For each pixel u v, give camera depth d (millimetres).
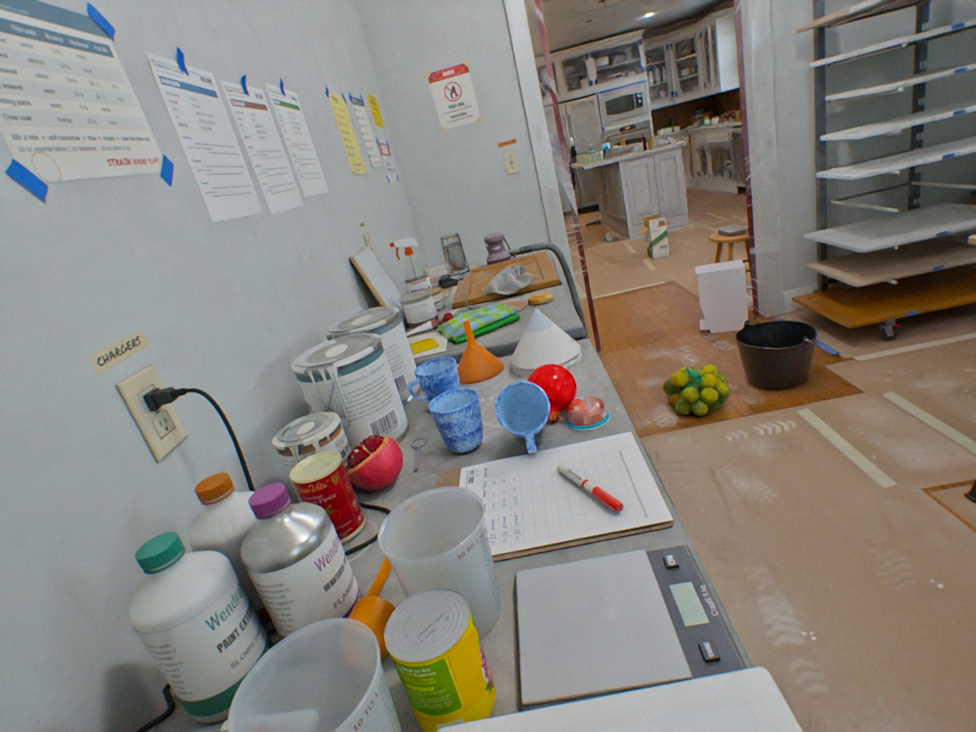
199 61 1027
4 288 546
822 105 2644
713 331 3131
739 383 2518
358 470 820
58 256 618
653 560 579
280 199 1254
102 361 647
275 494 545
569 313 1499
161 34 920
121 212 734
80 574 560
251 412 943
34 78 637
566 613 535
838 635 1288
